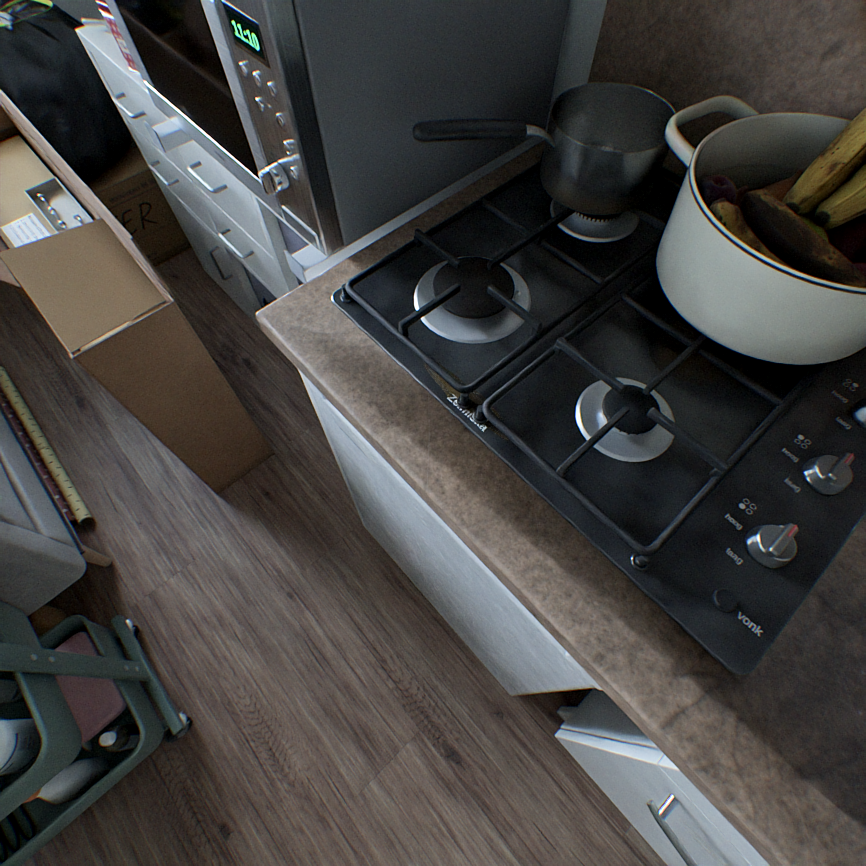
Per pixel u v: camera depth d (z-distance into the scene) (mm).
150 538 1385
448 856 1049
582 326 558
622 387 498
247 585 1322
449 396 541
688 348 521
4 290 1843
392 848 1056
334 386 556
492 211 659
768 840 362
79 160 1523
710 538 464
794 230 464
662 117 607
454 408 534
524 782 1110
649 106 616
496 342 577
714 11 571
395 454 515
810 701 404
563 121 644
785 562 440
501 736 1153
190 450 1239
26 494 1140
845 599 442
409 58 558
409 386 555
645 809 752
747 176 580
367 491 920
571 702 1185
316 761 1132
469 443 520
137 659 1143
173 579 1331
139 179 1659
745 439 513
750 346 497
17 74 1327
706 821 531
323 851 1055
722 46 585
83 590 1318
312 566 1345
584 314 596
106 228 902
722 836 519
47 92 1384
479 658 1169
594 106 642
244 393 1616
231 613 1288
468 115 677
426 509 637
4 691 799
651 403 509
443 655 1237
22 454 1285
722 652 417
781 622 428
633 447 506
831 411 529
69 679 1049
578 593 446
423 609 1289
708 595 439
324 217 625
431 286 615
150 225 1782
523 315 548
